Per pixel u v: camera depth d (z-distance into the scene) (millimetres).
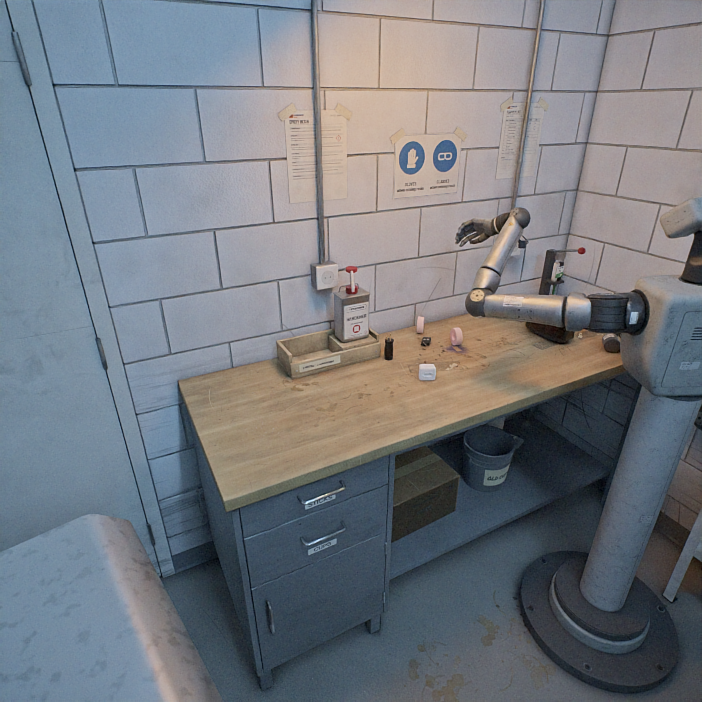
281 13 1377
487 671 1665
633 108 1916
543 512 2314
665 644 1699
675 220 1212
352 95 1564
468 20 1645
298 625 1528
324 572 1481
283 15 1381
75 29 1184
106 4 1192
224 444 1356
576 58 1918
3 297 1341
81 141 1280
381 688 1618
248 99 1427
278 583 1403
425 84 1666
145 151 1358
